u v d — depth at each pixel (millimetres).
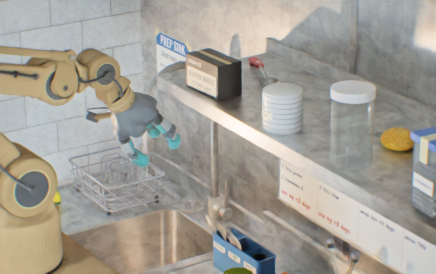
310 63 2979
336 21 2873
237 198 3448
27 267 2295
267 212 3302
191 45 3495
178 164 3716
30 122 3657
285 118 2597
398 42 2692
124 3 3702
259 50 3189
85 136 3776
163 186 3720
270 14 3110
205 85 2830
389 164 2454
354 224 2961
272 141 2589
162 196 3601
